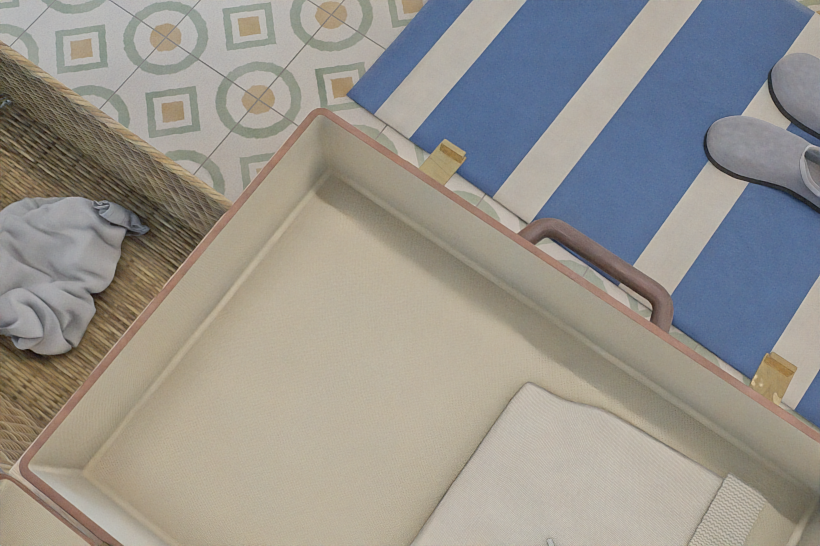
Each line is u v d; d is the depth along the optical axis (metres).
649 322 0.653
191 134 1.328
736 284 1.262
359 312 0.766
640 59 1.376
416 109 1.340
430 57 1.368
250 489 0.718
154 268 1.255
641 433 0.731
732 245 1.282
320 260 0.780
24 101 1.265
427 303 0.769
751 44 1.386
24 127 1.319
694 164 1.321
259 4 1.400
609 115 1.345
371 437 0.733
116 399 0.690
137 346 0.663
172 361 0.747
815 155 1.287
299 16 1.395
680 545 0.701
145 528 0.699
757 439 0.704
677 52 1.381
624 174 1.314
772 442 0.688
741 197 1.306
